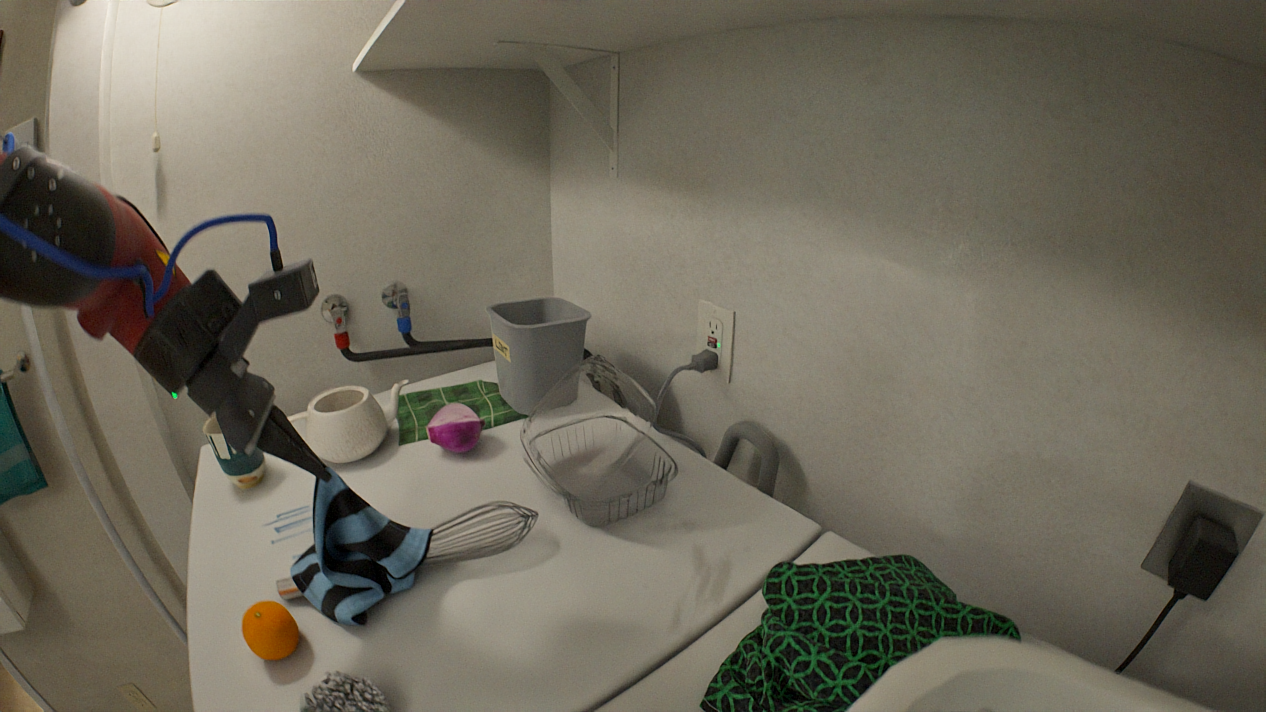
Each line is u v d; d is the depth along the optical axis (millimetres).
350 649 331
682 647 392
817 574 401
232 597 338
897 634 341
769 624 366
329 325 759
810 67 510
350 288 771
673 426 867
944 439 497
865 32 446
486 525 518
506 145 898
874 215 505
